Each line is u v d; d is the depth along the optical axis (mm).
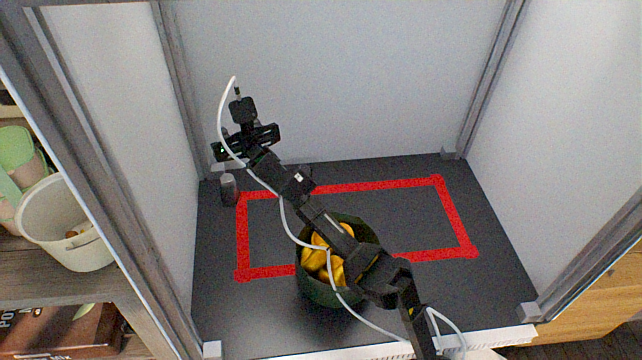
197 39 979
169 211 877
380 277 753
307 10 962
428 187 1281
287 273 1071
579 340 1819
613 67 764
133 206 534
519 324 993
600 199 821
